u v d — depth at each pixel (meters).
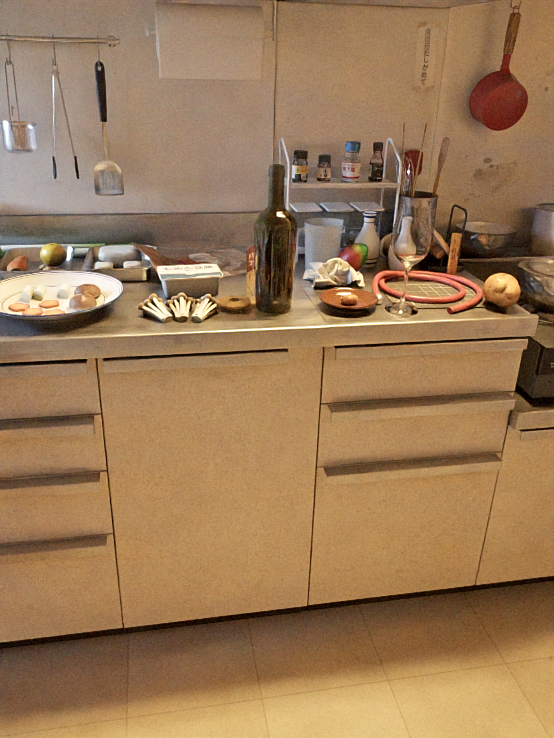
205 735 1.421
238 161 1.745
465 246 1.841
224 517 1.476
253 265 1.413
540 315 1.603
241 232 1.813
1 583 1.444
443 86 1.760
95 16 1.545
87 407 1.299
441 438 1.493
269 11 1.606
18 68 1.562
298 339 1.285
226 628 1.688
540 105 1.829
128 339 1.222
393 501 1.548
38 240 1.724
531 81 1.796
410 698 1.516
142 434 1.347
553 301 1.537
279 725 1.446
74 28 1.547
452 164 1.856
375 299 1.391
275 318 1.327
